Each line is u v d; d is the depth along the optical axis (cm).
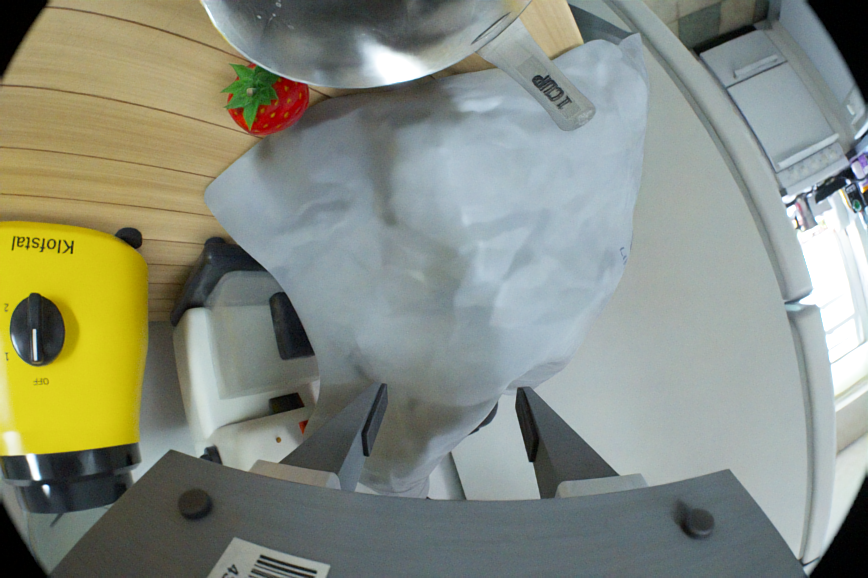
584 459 7.8
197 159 15.3
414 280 16.5
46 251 11.2
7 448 6.9
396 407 18.4
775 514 27.5
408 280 16.8
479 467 59.1
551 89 10.9
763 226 34.1
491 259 14.6
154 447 29.4
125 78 8.8
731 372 36.2
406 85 15.9
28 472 7.7
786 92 87.7
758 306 34.1
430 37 9.0
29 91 5.7
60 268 11.9
